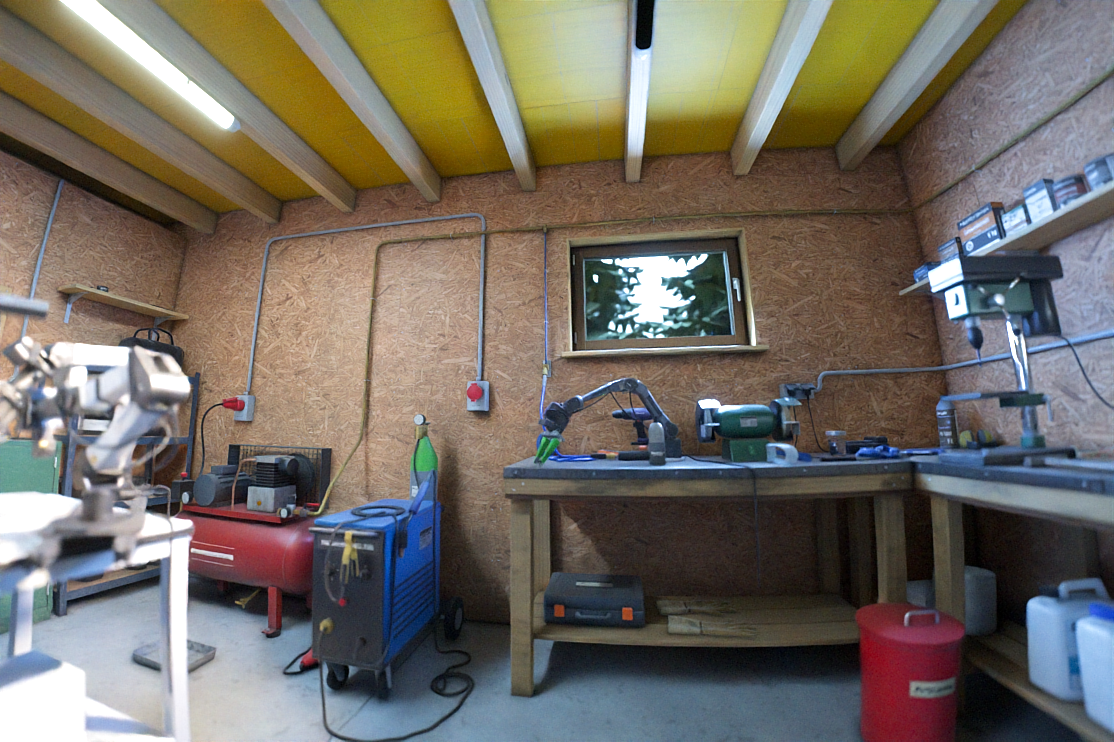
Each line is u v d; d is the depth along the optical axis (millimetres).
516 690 1452
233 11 1377
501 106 1777
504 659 1714
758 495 1419
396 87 1843
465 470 2223
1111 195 927
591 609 1607
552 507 2111
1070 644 835
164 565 899
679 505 2010
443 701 1406
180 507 2064
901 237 2052
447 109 1999
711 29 1535
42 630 1473
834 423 1952
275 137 1965
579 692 1471
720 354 2111
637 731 1239
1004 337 1519
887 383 1939
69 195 2066
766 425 1673
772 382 2041
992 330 1584
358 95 1679
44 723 641
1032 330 1123
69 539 722
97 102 1552
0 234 1720
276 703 1304
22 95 1565
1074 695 811
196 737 1065
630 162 2182
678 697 1411
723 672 1552
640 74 1594
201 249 2864
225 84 1644
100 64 1495
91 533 685
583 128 2151
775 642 1391
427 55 1673
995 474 973
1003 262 1127
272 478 2057
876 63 1611
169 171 2336
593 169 2428
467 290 2418
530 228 2381
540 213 2432
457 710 1357
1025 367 1106
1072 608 858
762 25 1496
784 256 2146
